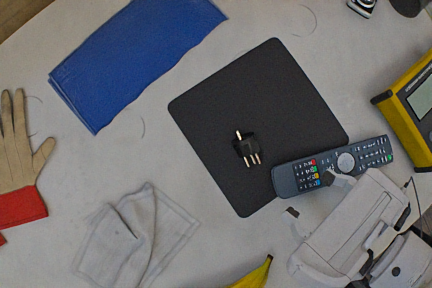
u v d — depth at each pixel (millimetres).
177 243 493
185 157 509
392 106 466
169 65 523
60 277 489
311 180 482
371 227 379
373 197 406
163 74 522
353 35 530
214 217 499
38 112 518
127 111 517
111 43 524
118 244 490
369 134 512
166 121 515
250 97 516
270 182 502
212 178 506
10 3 501
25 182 497
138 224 469
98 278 481
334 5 536
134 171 507
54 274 489
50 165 509
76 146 512
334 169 484
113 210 489
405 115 453
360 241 366
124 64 522
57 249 494
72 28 534
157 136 513
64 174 507
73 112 516
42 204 492
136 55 522
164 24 522
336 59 525
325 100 518
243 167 505
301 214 499
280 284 487
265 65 522
